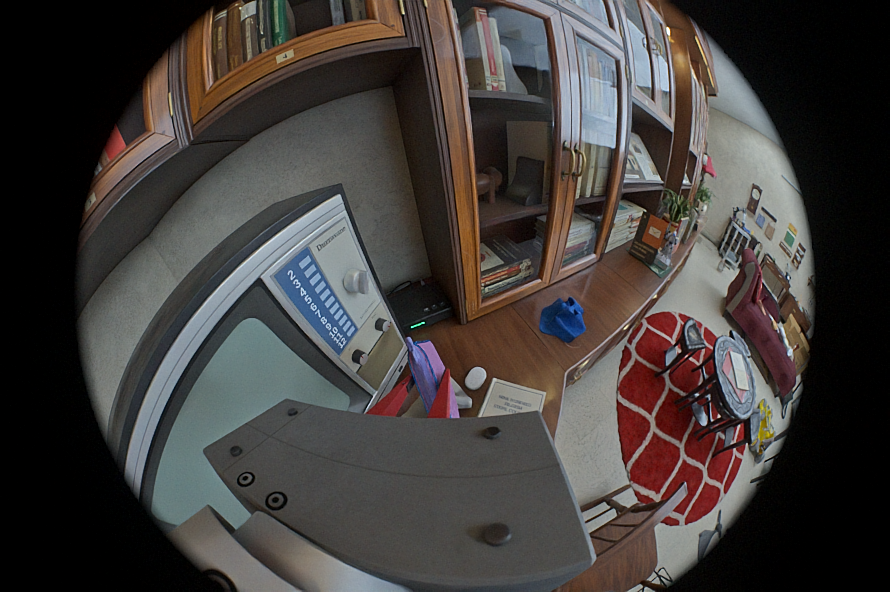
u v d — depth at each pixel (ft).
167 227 0.730
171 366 0.211
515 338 1.795
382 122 1.328
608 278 2.138
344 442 0.200
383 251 2.140
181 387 0.236
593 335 1.651
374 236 1.994
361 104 1.154
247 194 1.165
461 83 0.714
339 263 0.847
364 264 1.001
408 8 0.317
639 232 2.177
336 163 1.408
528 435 0.190
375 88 1.080
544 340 1.727
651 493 1.335
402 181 1.751
